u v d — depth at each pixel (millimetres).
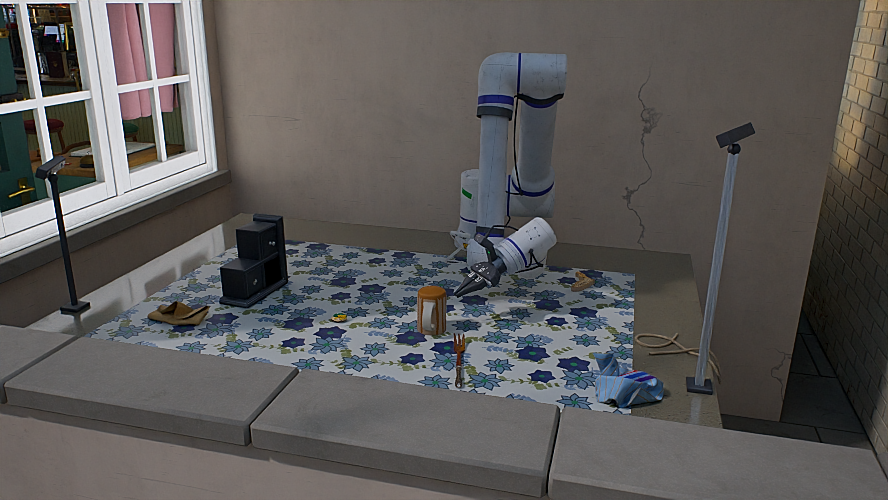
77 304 2204
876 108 3421
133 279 2437
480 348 1984
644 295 2357
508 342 2021
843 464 1338
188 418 1475
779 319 3076
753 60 2781
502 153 2227
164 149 3079
